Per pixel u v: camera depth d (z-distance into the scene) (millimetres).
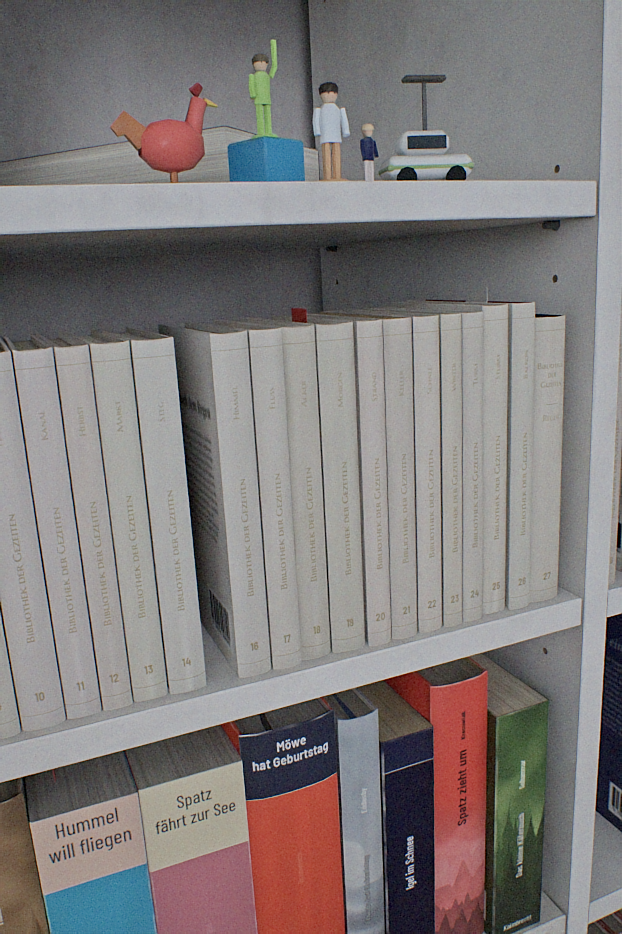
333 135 384
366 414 412
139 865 415
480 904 536
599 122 423
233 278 791
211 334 374
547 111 459
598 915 571
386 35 609
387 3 601
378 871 486
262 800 443
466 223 452
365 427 414
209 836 430
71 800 402
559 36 440
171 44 720
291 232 450
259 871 455
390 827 483
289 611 420
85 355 352
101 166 500
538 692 518
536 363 453
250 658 417
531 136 475
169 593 392
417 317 413
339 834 474
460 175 423
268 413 391
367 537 430
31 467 355
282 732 436
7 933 396
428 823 495
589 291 450
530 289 497
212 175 468
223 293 790
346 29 667
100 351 355
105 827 402
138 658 394
